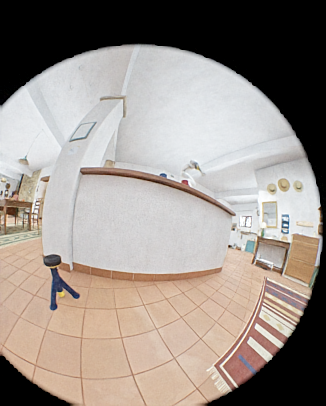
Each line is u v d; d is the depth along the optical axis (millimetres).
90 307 360
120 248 706
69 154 481
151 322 333
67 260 602
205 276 859
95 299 437
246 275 645
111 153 2142
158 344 188
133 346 178
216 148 1152
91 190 623
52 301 239
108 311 373
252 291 298
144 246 727
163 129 1242
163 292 618
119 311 392
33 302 162
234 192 2475
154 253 745
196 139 1212
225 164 1314
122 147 2132
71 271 635
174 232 746
